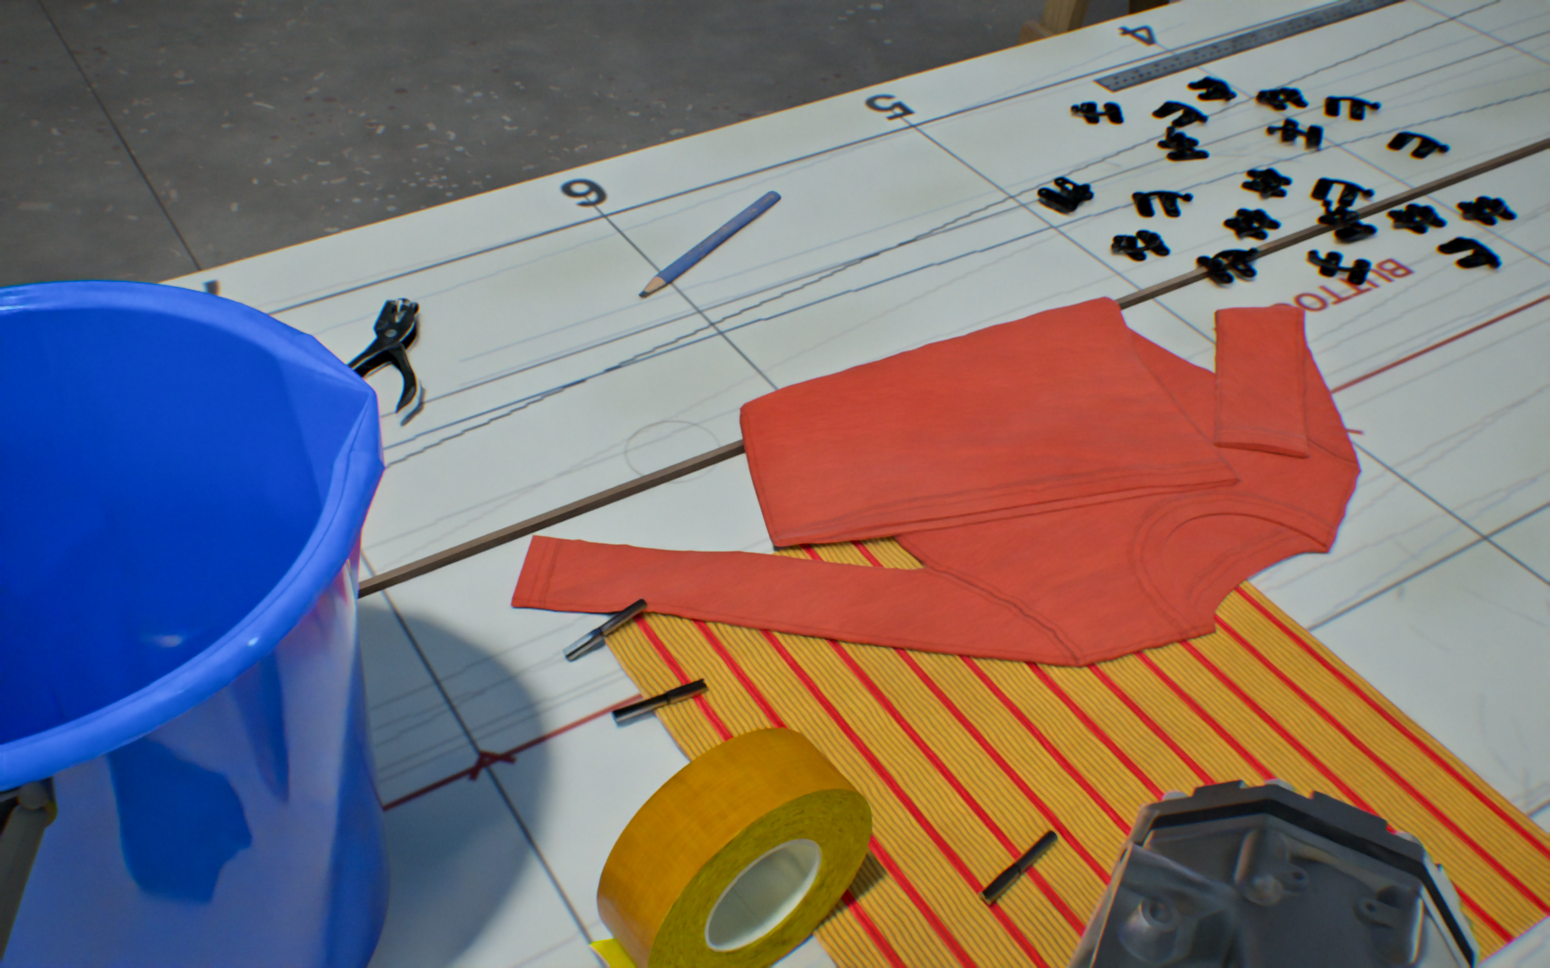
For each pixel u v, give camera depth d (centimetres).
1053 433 97.7
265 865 58.0
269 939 60.6
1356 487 96.7
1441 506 95.5
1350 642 86.5
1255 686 83.1
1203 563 89.9
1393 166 127.9
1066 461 95.7
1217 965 55.2
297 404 62.2
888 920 71.7
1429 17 150.4
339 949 66.2
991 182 124.6
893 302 111.3
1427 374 105.9
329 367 60.9
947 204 121.9
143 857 52.7
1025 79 138.7
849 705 81.5
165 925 55.7
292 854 59.3
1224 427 99.5
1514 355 107.8
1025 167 126.6
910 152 128.1
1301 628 86.4
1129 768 78.7
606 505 94.1
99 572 72.5
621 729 80.8
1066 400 101.4
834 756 78.9
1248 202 123.0
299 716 56.1
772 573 88.3
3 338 64.2
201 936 57.3
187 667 48.6
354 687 61.6
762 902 69.2
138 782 50.4
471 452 97.7
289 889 60.2
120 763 49.3
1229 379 103.5
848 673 83.3
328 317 108.7
